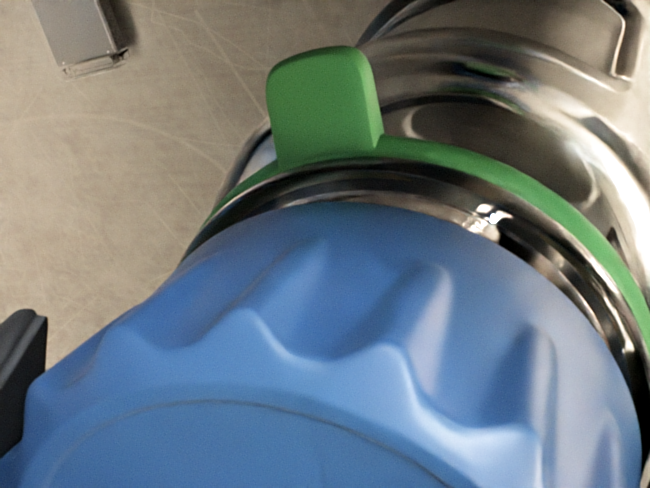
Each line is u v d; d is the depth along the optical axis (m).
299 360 0.068
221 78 0.223
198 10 0.218
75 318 0.269
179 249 0.248
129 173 0.243
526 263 0.087
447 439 0.066
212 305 0.076
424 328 0.071
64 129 0.243
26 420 0.079
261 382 0.068
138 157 0.240
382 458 0.068
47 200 0.255
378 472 0.069
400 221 0.086
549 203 0.095
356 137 0.098
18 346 0.089
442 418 0.066
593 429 0.078
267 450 0.071
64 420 0.076
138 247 0.252
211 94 0.226
